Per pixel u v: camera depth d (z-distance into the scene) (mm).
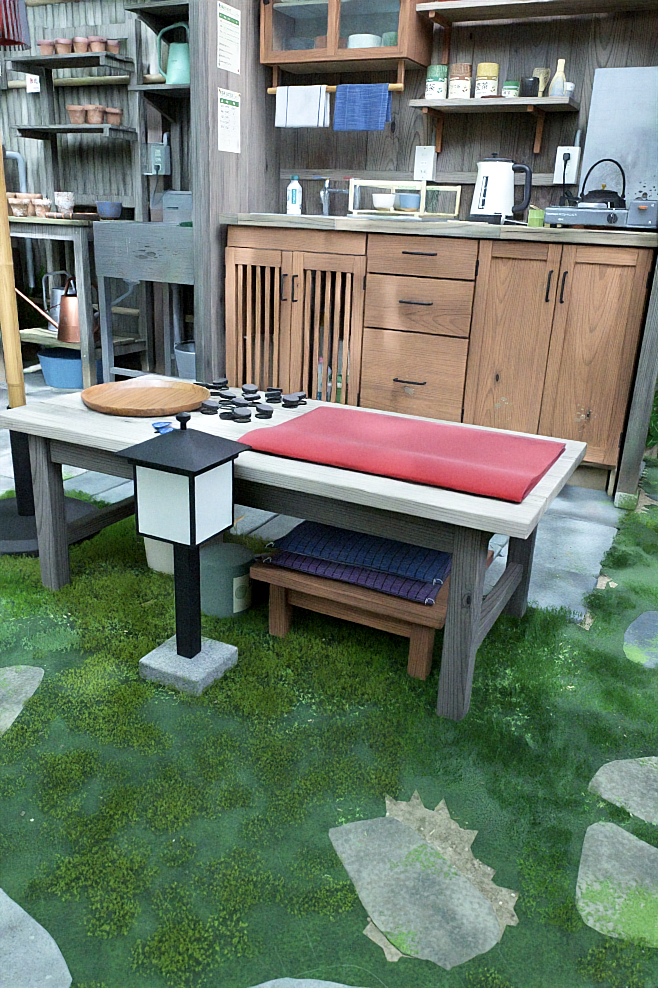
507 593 1632
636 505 2499
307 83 3188
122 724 1376
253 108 3076
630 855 1136
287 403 1850
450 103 2751
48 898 1028
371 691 1500
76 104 3837
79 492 2425
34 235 3503
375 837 1149
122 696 1440
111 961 946
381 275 2743
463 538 1306
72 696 1435
